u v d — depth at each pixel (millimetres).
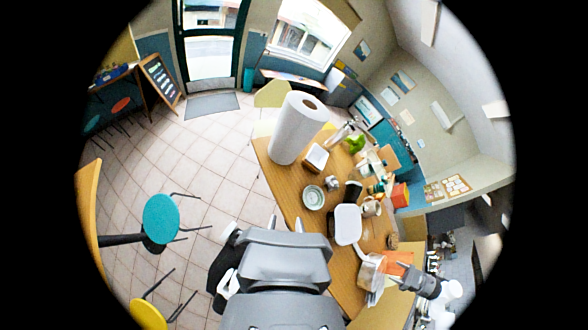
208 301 322
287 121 227
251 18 510
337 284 261
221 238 567
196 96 1090
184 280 328
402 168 2302
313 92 2519
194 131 920
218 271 446
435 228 962
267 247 86
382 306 405
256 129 761
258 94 625
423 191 1656
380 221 509
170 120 786
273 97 702
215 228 696
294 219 326
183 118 892
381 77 2120
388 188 701
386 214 572
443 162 1349
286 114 218
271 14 532
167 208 311
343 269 300
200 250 547
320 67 1842
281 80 603
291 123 224
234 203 863
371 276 239
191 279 369
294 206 345
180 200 629
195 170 799
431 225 1058
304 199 356
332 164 512
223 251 538
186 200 660
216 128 1067
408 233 1553
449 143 1086
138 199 358
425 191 1527
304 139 263
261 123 806
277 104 776
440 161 1433
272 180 352
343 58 1626
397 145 2281
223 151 1007
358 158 661
